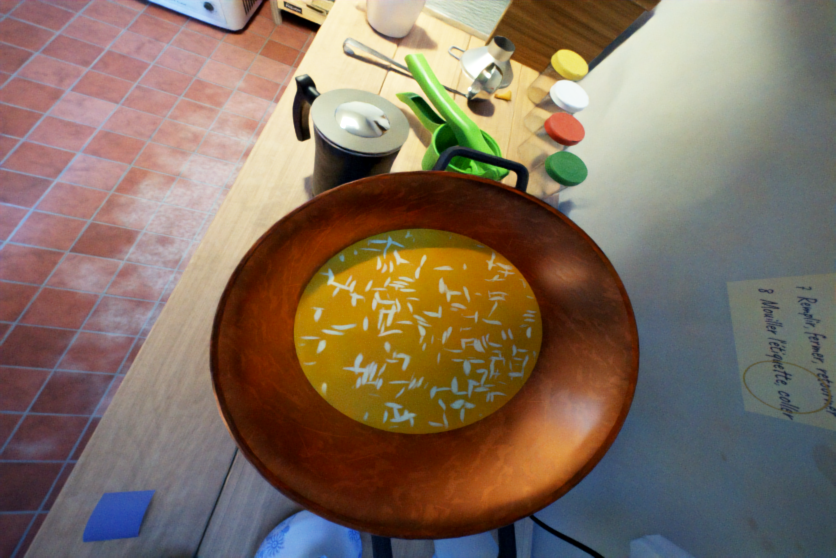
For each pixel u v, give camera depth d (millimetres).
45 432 862
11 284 923
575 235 296
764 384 261
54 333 925
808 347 245
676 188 397
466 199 288
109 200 1066
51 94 1096
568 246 304
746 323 286
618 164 506
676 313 346
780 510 232
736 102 363
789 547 223
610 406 257
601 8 550
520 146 609
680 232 373
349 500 178
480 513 198
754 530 240
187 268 360
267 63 1423
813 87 300
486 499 207
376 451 231
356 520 171
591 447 238
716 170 358
